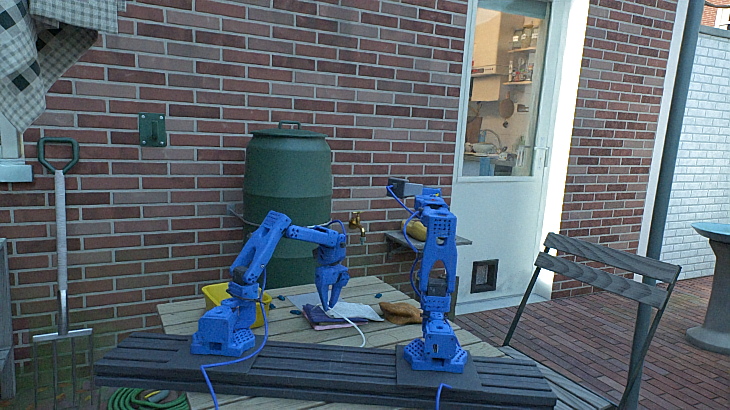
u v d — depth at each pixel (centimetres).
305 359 84.0
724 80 377.1
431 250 85.1
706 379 237.7
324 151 198.0
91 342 190.0
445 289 87.0
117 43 192.0
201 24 204.2
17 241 189.0
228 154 218.5
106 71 192.0
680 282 393.0
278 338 99.6
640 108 340.0
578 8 307.5
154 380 79.1
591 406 119.8
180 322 105.1
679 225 385.6
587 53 307.9
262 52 217.4
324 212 202.0
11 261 189.3
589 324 295.6
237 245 227.8
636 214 359.2
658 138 354.7
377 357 85.4
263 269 94.3
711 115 378.0
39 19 71.5
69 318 201.7
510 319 296.0
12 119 71.2
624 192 348.7
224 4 206.9
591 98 316.7
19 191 186.4
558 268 146.6
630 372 157.6
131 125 199.1
